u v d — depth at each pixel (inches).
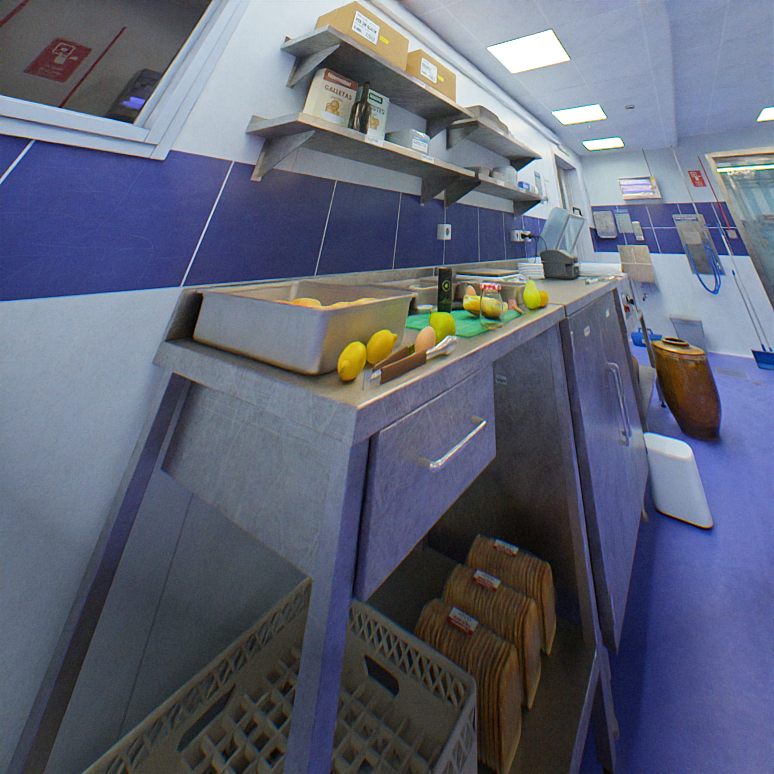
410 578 40.22
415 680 25.77
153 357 30.44
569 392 46.88
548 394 47.78
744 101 157.79
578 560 36.94
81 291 28.05
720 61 123.84
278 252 42.45
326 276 45.74
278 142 44.27
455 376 26.60
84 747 22.39
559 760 26.27
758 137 188.36
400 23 83.23
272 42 50.83
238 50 45.89
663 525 58.98
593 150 221.23
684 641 41.78
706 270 171.09
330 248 48.81
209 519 30.40
